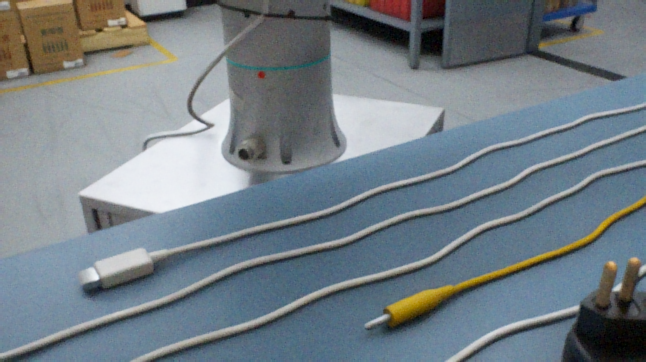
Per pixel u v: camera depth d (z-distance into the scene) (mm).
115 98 2880
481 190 395
